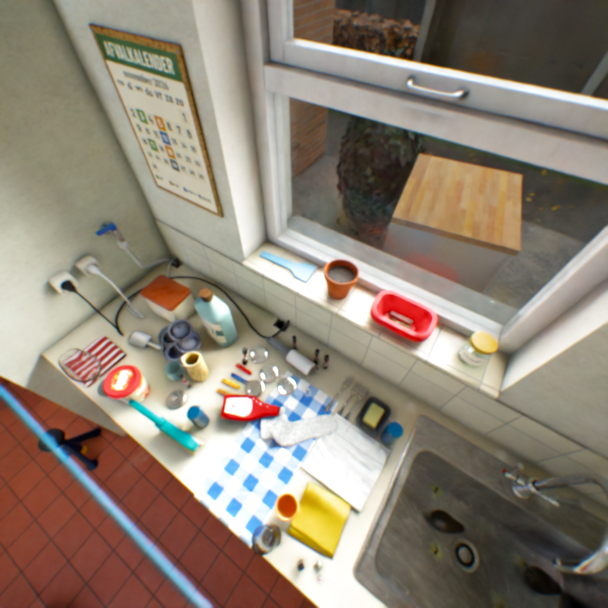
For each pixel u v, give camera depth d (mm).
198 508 1617
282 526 846
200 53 624
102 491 1659
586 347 585
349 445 969
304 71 678
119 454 1769
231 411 981
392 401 1060
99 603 1396
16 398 1960
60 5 756
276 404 1045
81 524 1571
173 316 1176
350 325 991
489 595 941
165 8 599
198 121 751
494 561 990
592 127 487
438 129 589
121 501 1632
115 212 1148
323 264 1075
